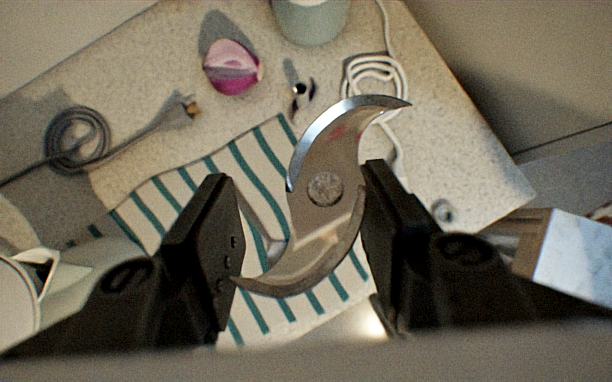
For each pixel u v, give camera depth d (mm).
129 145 437
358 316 1247
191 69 449
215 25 452
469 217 402
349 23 437
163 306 56
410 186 411
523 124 389
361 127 93
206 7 456
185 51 453
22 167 457
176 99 447
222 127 438
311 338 1253
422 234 61
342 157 91
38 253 266
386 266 70
